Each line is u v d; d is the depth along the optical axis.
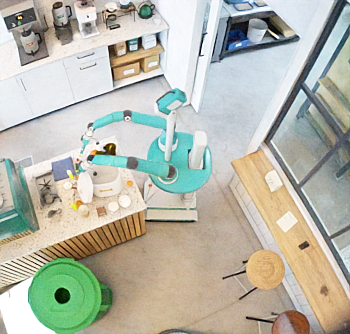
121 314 2.760
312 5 1.438
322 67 4.526
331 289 2.000
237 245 3.156
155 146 2.538
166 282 2.939
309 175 2.084
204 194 3.402
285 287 2.945
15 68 2.945
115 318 2.737
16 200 1.807
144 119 2.314
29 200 2.139
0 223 1.791
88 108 3.843
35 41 2.905
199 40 3.024
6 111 3.295
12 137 3.583
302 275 2.046
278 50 4.609
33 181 2.390
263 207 2.278
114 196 2.374
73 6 3.188
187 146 2.555
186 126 3.801
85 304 2.124
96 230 2.377
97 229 2.367
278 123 2.242
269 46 4.635
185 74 3.468
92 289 2.182
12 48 3.089
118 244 3.082
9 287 2.768
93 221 2.270
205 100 4.011
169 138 2.181
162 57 3.888
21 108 3.380
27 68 2.949
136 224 2.680
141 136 3.696
